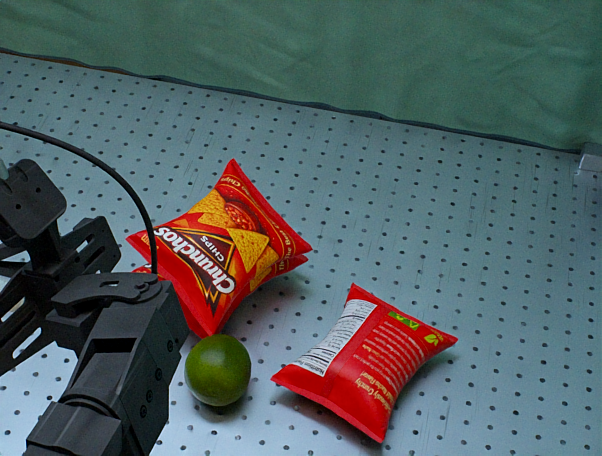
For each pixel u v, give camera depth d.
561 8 1.279
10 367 0.760
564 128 1.400
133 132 1.412
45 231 0.730
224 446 1.083
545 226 1.328
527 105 1.393
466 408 1.132
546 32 1.308
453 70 1.374
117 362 0.669
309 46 1.396
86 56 1.484
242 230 1.133
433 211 1.336
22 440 1.075
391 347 1.111
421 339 1.129
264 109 1.455
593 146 1.398
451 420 1.120
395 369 1.100
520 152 1.423
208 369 1.070
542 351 1.191
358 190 1.354
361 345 1.107
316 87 1.446
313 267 1.264
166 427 1.095
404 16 1.331
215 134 1.413
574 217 1.342
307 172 1.372
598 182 1.390
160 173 1.356
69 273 0.752
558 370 1.174
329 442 1.093
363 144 1.416
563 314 1.230
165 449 1.077
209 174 1.359
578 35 1.297
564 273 1.275
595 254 1.300
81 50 1.481
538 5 1.286
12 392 1.114
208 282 1.100
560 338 1.205
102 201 1.315
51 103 1.438
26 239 0.712
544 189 1.375
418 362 1.124
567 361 1.183
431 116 1.438
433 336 1.139
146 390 0.675
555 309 1.235
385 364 1.097
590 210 1.353
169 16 1.409
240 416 1.109
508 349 1.190
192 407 1.114
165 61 1.468
